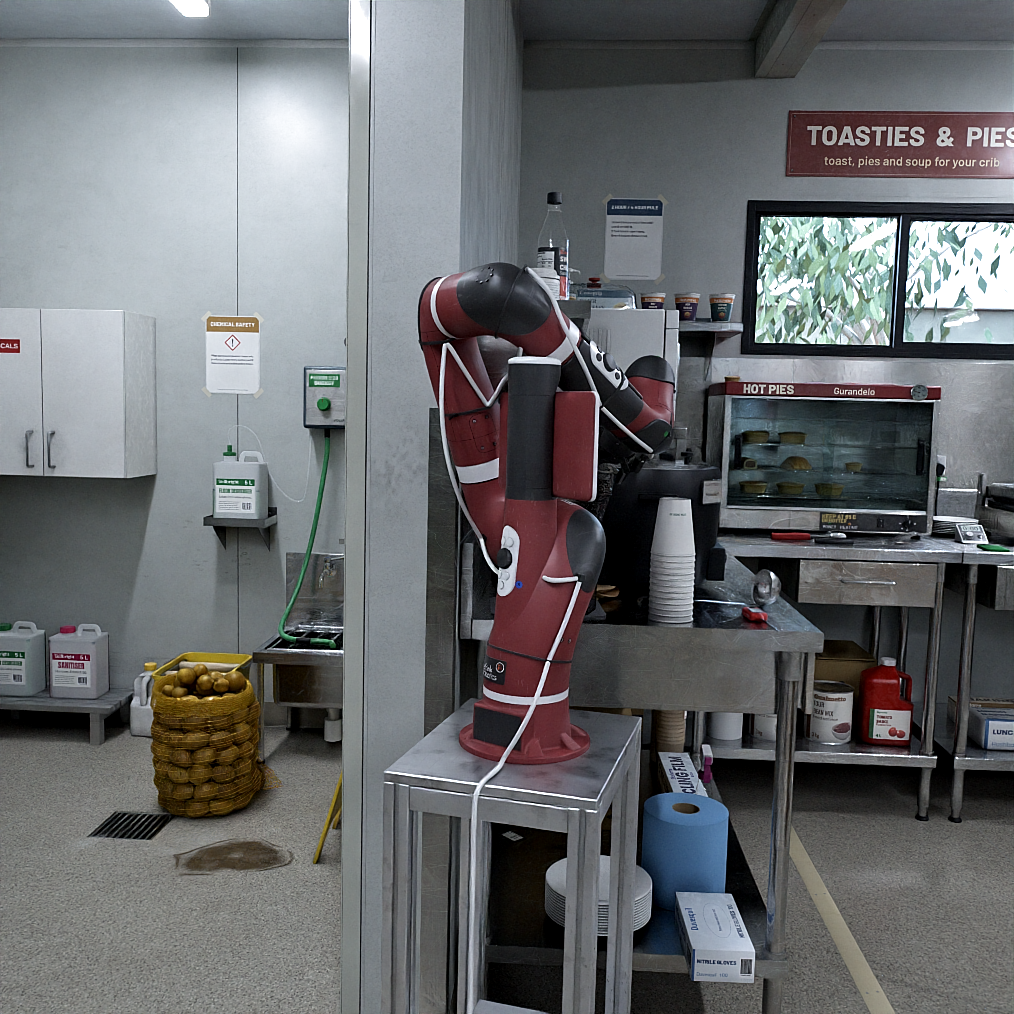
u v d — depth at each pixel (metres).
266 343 3.923
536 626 1.512
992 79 3.667
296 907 2.604
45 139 3.899
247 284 3.906
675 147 3.758
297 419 3.945
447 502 1.818
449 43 1.743
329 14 3.555
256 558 4.009
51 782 3.411
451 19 1.739
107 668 3.958
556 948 2.026
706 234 3.782
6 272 3.959
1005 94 3.670
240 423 3.960
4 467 3.726
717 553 2.325
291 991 2.230
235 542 4.008
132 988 2.227
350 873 1.896
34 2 3.512
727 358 3.818
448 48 1.743
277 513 3.986
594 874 1.372
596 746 1.580
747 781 3.580
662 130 3.755
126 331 3.680
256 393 3.941
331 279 3.884
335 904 2.624
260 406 3.949
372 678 1.860
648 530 2.247
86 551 4.049
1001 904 2.713
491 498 1.694
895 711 3.318
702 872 2.176
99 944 2.403
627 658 2.000
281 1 3.451
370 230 1.780
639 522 2.249
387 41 1.749
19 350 3.679
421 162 1.765
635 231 3.795
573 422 1.482
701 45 3.716
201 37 3.811
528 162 3.796
